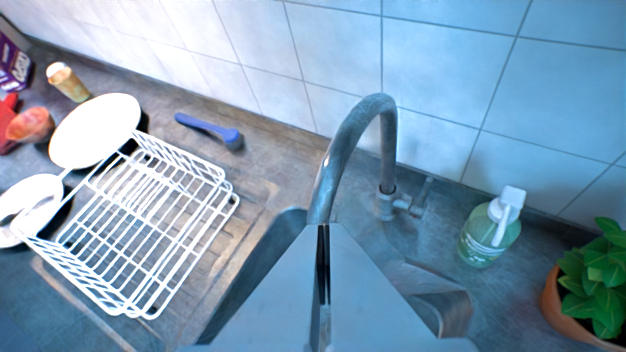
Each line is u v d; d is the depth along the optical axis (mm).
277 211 693
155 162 846
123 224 762
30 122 993
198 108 913
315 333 90
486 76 395
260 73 642
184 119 875
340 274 99
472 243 501
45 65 1201
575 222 518
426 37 395
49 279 718
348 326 76
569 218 517
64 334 643
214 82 770
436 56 409
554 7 305
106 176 846
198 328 598
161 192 790
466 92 428
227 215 686
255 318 82
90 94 1052
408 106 504
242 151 799
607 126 369
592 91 347
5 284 732
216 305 614
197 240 671
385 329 74
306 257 112
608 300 335
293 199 700
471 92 424
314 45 504
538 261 546
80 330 641
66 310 669
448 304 642
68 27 969
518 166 485
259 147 795
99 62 1055
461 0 341
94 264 720
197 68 758
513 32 340
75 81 992
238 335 76
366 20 420
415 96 480
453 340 64
